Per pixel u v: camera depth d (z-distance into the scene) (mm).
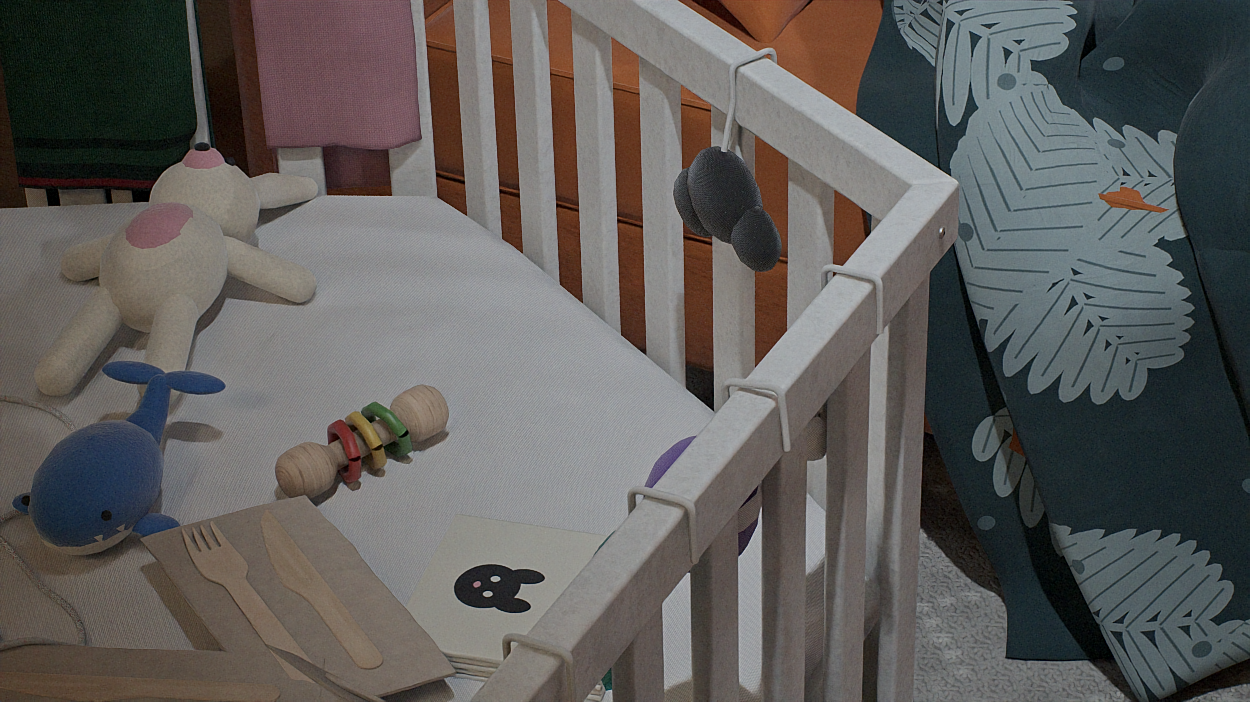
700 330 2261
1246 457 2060
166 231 1749
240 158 2960
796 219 1588
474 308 1803
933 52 2156
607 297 1831
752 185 1595
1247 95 1967
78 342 1716
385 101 1927
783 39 2226
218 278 1770
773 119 1565
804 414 1334
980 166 2028
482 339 1772
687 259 2230
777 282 2196
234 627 1484
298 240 1883
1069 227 2012
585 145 1785
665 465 1324
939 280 2085
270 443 1678
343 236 1887
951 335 2114
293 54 1910
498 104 2243
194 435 1688
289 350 1765
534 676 1131
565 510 1613
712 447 1265
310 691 1434
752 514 1331
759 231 1589
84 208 1935
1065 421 2062
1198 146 1963
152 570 1576
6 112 3064
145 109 1911
